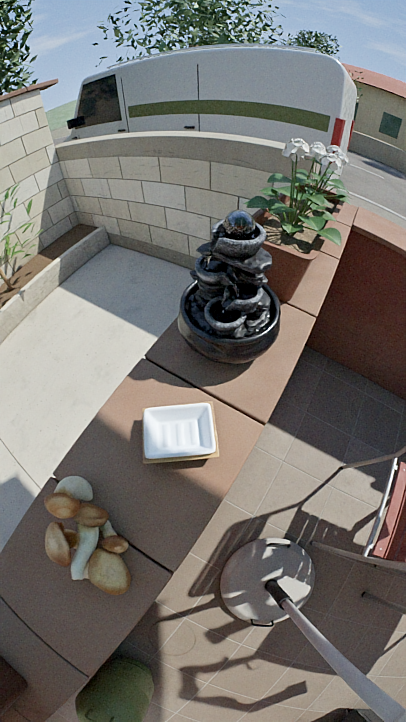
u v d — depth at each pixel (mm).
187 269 2056
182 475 411
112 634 258
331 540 1054
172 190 1473
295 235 557
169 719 473
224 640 801
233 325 404
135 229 1972
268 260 352
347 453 1289
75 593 293
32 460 1263
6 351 1669
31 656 197
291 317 582
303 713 457
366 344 1331
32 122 1135
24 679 153
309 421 1395
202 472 413
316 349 1621
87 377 1548
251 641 792
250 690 608
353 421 1384
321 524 1103
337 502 1156
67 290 1982
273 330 458
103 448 432
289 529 1103
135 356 1624
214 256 370
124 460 422
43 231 1955
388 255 877
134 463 420
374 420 1380
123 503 384
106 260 2172
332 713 414
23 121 1064
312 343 1601
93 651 233
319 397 1469
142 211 1761
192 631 831
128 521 368
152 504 385
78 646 234
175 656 744
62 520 360
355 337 1346
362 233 866
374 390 1483
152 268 2076
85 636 248
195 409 425
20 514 1090
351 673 200
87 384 1523
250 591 880
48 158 1517
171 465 419
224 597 891
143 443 402
